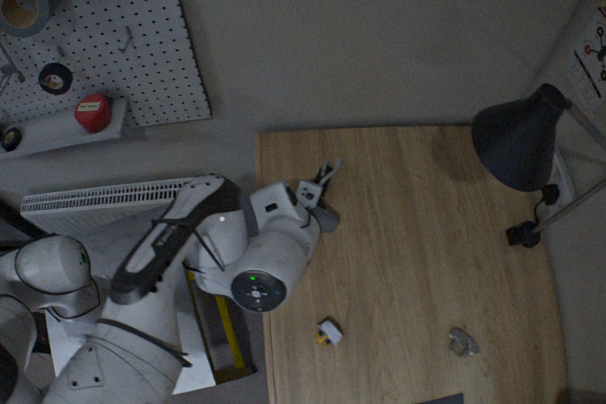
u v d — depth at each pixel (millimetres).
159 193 1004
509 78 741
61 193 1005
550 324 679
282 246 488
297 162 845
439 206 801
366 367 664
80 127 669
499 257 750
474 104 840
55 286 473
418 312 706
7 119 663
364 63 708
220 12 560
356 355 674
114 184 1070
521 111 327
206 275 505
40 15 381
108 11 487
